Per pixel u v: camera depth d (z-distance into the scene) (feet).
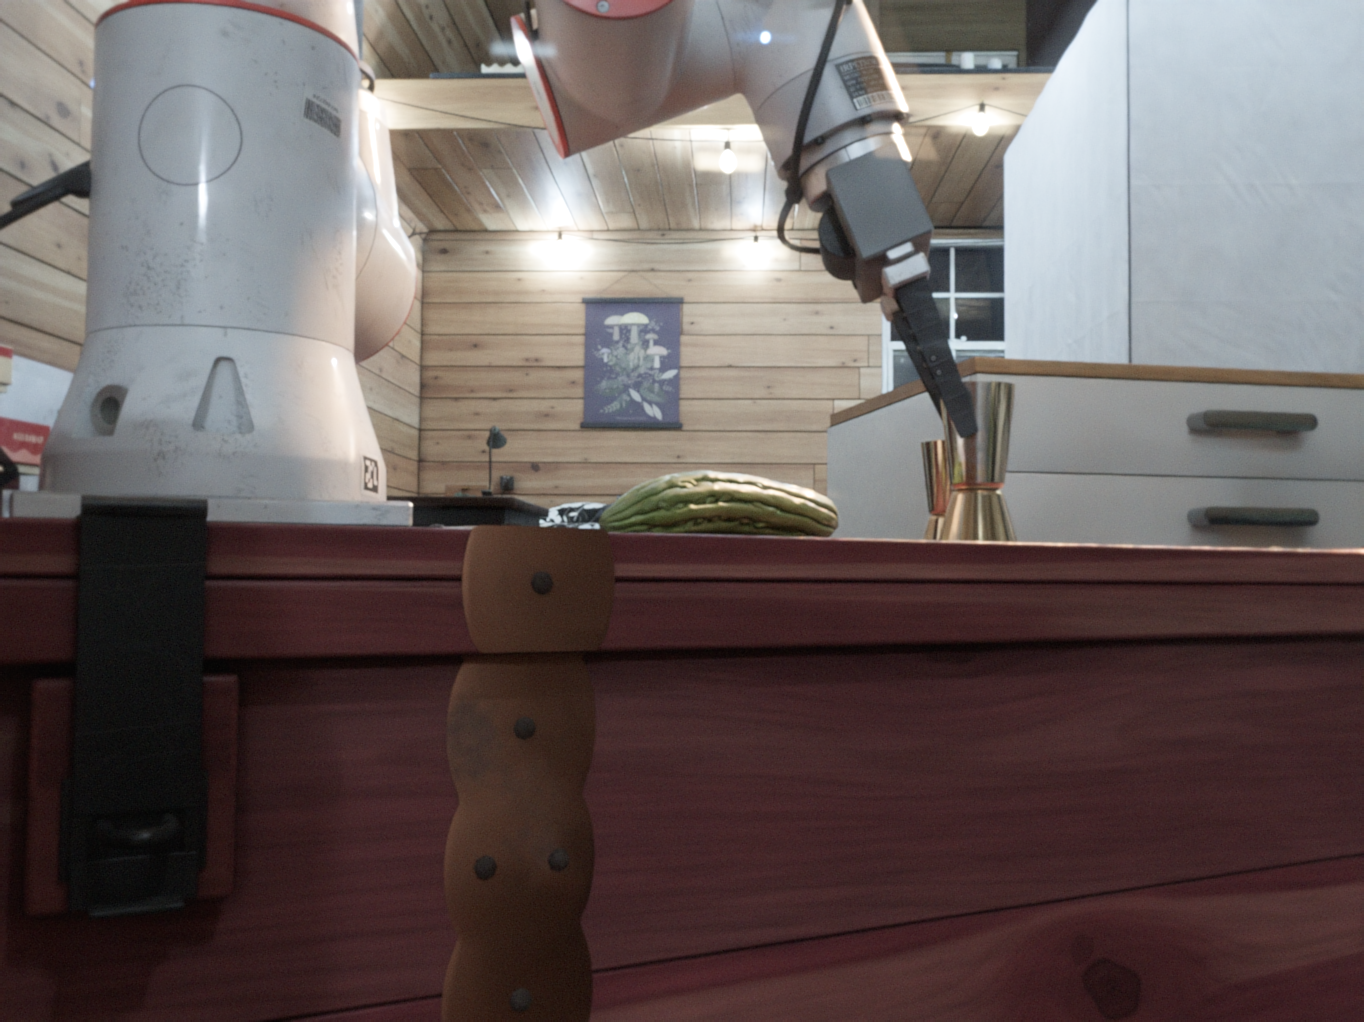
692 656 1.734
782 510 2.286
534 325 17.948
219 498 1.670
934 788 1.922
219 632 1.397
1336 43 8.399
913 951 1.892
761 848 1.775
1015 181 12.122
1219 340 8.364
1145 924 2.121
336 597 1.458
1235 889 2.227
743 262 17.850
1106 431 5.419
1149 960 2.122
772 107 2.246
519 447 17.882
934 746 1.925
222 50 1.749
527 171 15.357
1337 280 8.322
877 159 2.108
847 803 1.846
